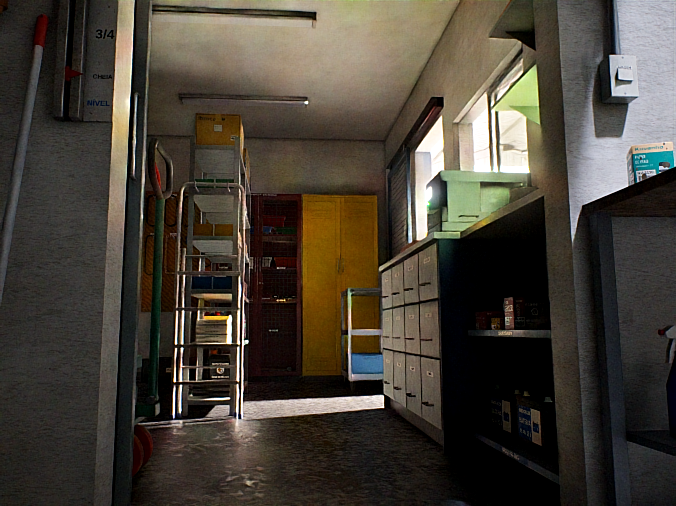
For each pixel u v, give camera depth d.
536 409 2.029
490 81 3.392
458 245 2.584
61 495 1.359
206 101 5.452
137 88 1.715
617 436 1.425
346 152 6.727
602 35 1.639
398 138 5.982
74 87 1.465
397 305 3.478
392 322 3.641
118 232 1.549
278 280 6.443
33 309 1.411
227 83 5.198
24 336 1.401
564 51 1.622
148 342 6.253
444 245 2.579
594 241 1.510
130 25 1.652
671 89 1.633
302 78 5.100
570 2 1.645
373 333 4.998
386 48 4.560
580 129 1.594
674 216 1.561
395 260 3.457
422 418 3.009
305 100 5.512
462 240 2.589
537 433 2.019
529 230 2.385
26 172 1.455
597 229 1.496
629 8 1.658
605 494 1.462
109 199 1.467
